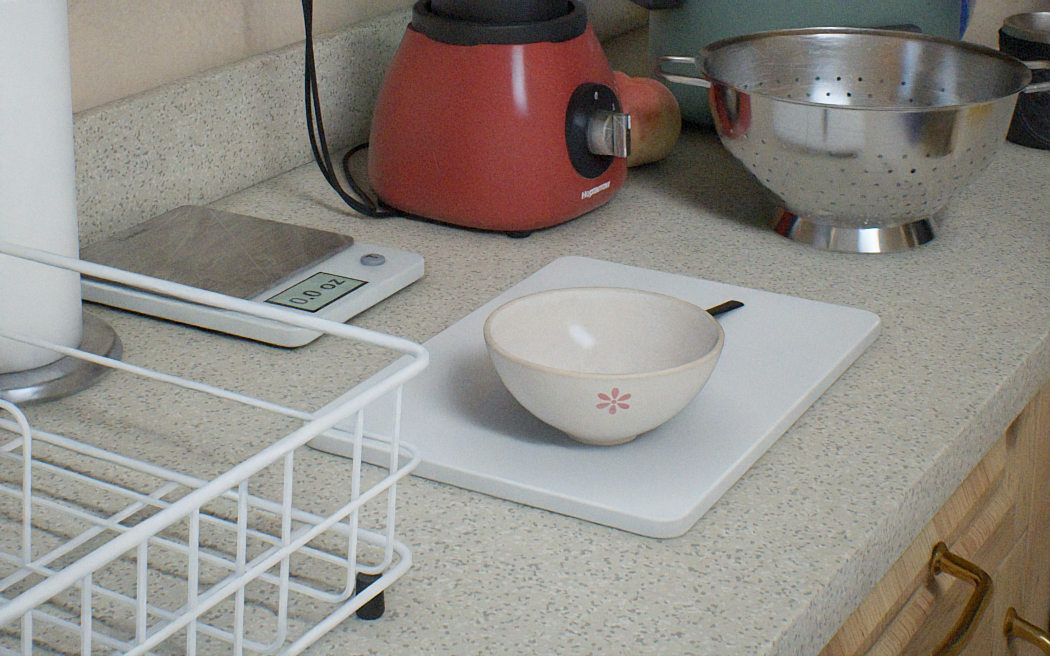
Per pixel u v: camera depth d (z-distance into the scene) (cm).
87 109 137.2
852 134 130.4
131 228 135.8
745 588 91.5
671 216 145.6
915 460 105.0
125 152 139.0
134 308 125.0
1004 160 159.9
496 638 87.1
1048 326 124.1
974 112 131.1
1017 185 153.3
